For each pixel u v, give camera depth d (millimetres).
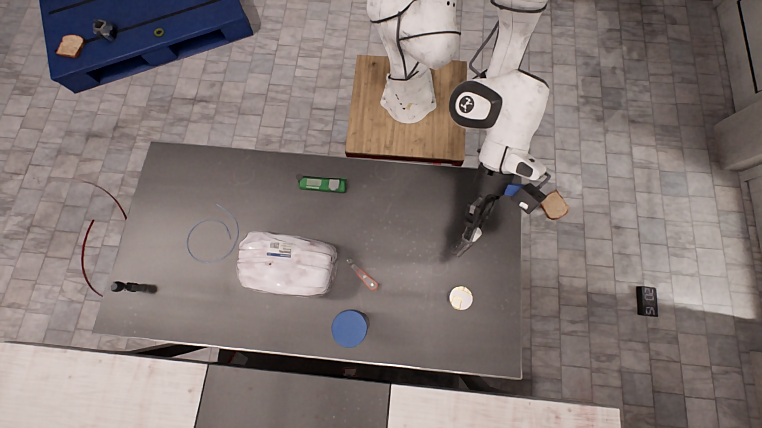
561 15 2185
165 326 914
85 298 1770
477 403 855
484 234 966
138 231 983
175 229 982
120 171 1951
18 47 2182
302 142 1981
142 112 2048
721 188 1873
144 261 960
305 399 863
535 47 2126
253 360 1476
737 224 1820
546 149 1948
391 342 895
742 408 1596
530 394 1624
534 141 1962
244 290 935
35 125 2035
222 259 958
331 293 930
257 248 833
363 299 924
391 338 898
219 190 1011
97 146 1994
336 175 1018
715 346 1666
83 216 1885
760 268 1759
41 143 2004
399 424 846
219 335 906
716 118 1982
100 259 1821
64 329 1731
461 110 635
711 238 1803
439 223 976
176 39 2008
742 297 1724
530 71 2082
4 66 2147
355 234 971
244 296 931
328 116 2022
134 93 2082
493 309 913
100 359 895
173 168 1032
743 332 1681
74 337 1721
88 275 1800
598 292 1740
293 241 845
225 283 941
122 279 948
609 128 1976
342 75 2094
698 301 1722
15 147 2000
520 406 852
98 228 1866
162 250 967
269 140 1988
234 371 883
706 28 2144
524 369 1652
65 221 1879
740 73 1971
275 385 873
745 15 1983
